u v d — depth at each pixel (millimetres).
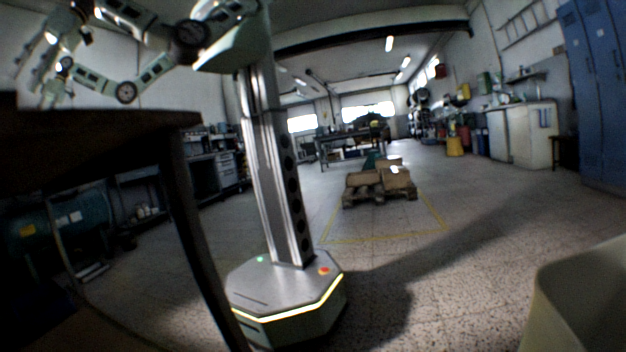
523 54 2526
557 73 1902
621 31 596
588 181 1346
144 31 360
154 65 710
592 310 242
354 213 2264
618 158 912
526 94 2747
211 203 3854
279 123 864
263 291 775
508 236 1179
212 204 3755
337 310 804
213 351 719
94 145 291
